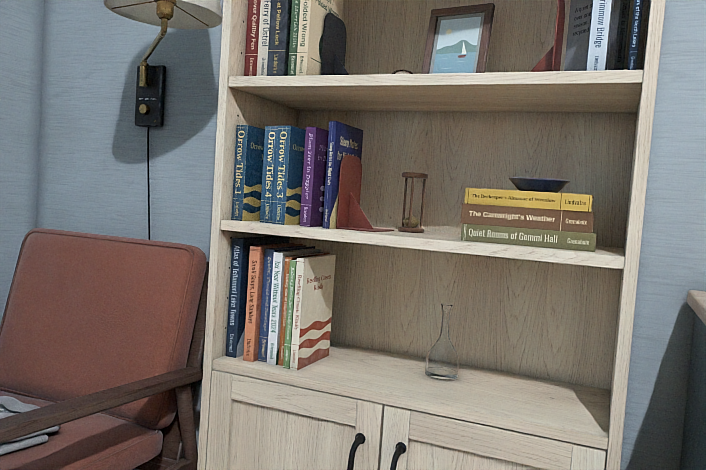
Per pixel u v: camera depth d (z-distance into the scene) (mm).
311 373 1245
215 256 1283
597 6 1041
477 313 1384
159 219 1773
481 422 1081
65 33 1891
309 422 1218
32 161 1929
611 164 1270
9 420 1077
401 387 1193
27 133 1905
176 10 1515
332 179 1220
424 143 1421
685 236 1259
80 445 1358
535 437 1044
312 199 1247
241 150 1293
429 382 1240
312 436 1216
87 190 1875
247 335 1301
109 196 1842
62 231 1742
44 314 1674
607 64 1127
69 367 1604
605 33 1038
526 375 1347
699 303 1057
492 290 1370
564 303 1312
